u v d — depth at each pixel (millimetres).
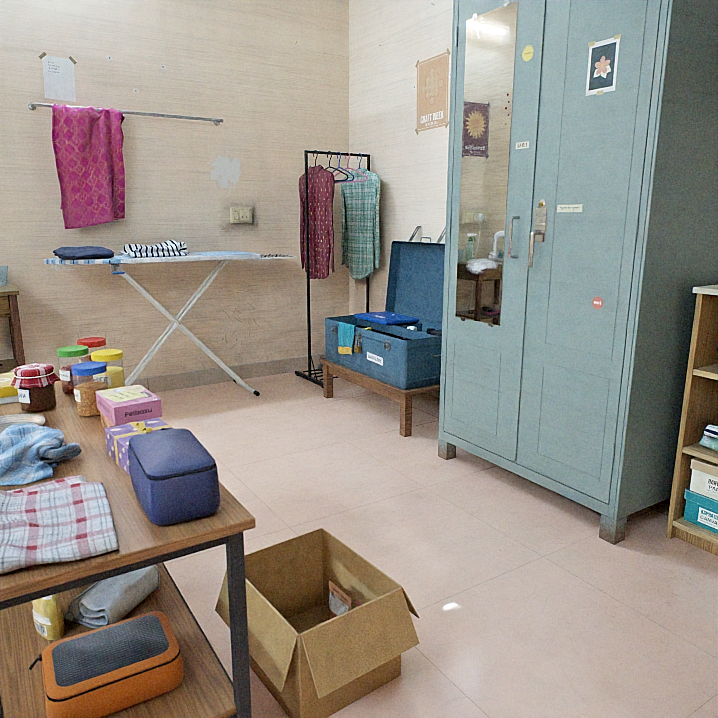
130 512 1071
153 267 3631
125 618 1396
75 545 918
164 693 1176
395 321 3399
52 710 1070
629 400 1910
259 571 1556
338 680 1238
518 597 1745
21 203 3203
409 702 1367
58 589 913
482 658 1504
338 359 3479
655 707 1354
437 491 2418
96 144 3255
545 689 1405
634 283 1845
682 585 1803
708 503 1966
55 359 3438
